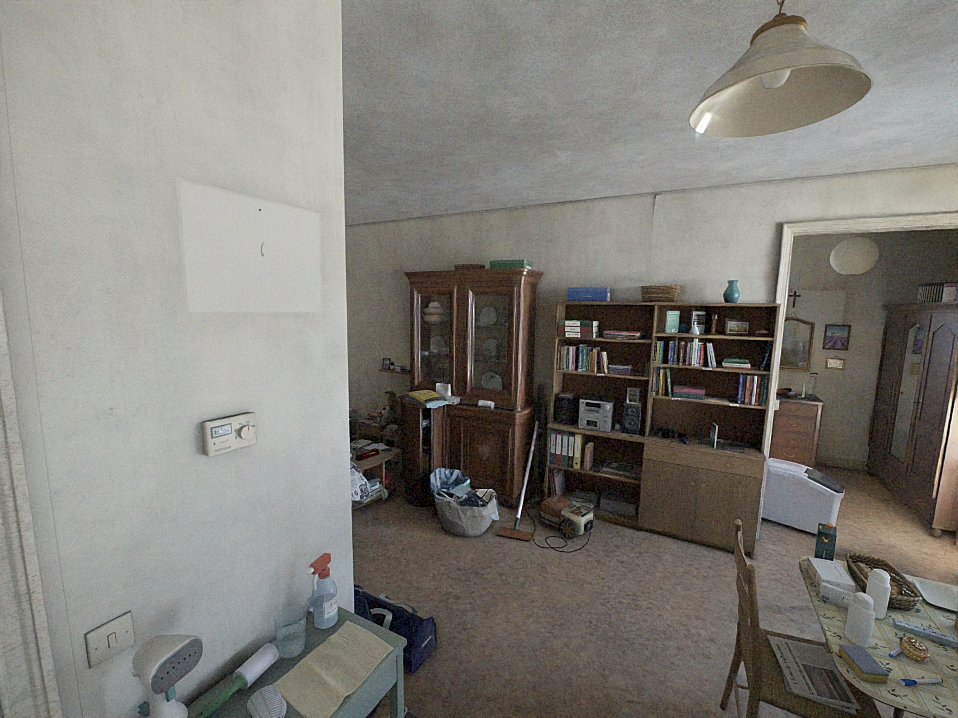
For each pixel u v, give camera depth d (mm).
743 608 1654
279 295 1158
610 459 3848
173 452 948
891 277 4576
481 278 3866
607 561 3050
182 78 902
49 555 769
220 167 990
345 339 1389
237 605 1116
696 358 3226
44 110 716
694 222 3340
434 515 3694
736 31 1442
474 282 3911
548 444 3774
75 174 760
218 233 999
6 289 694
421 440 3756
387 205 4063
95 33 766
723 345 3318
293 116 1150
